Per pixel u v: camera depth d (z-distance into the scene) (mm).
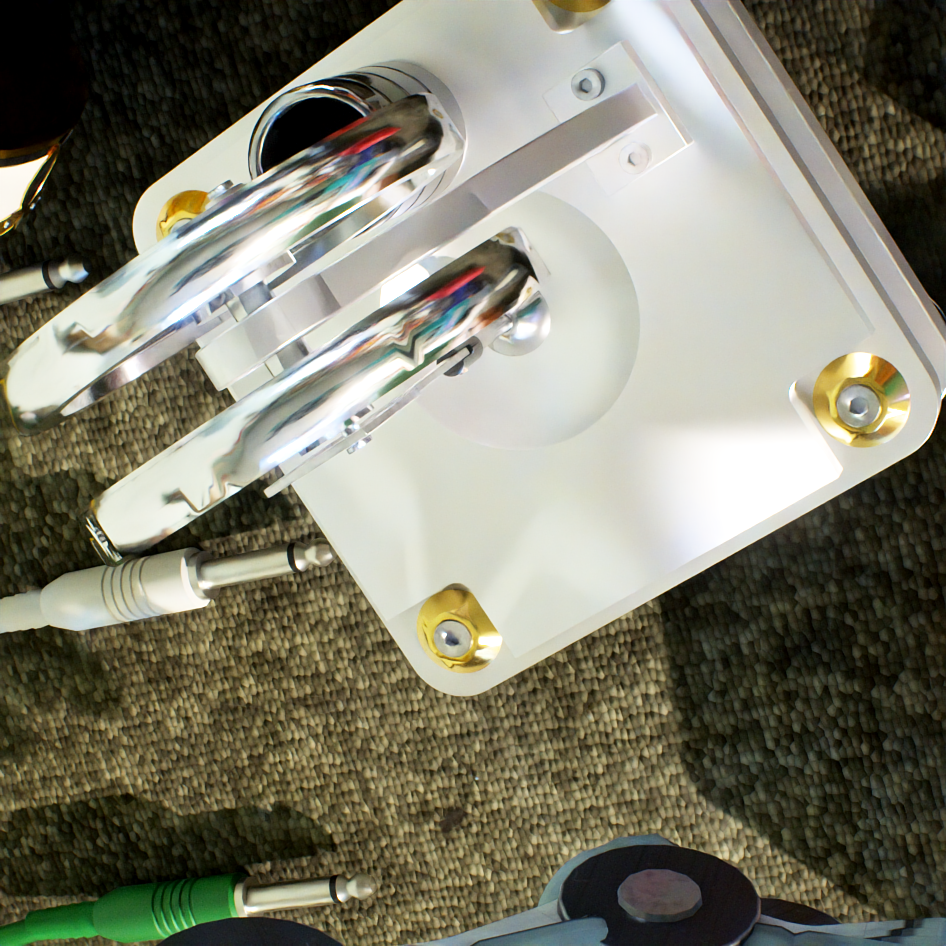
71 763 474
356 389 248
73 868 483
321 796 456
